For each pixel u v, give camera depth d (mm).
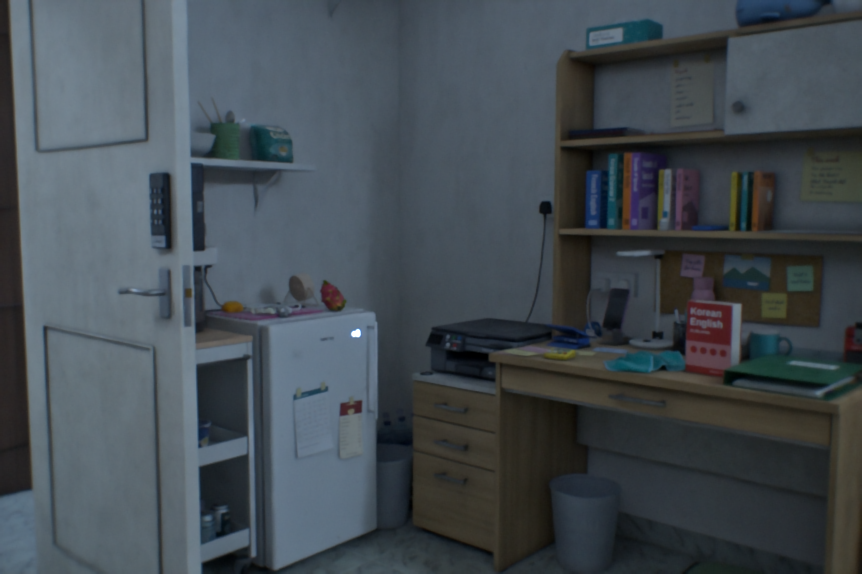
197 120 2838
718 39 2489
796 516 2590
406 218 3611
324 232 3313
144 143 1934
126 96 1973
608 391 2354
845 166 2408
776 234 2338
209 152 2883
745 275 2621
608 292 2937
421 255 3568
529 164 3162
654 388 2258
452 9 3356
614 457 3008
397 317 3673
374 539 2960
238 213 2992
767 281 2576
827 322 2488
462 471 2835
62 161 2219
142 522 2072
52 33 2204
